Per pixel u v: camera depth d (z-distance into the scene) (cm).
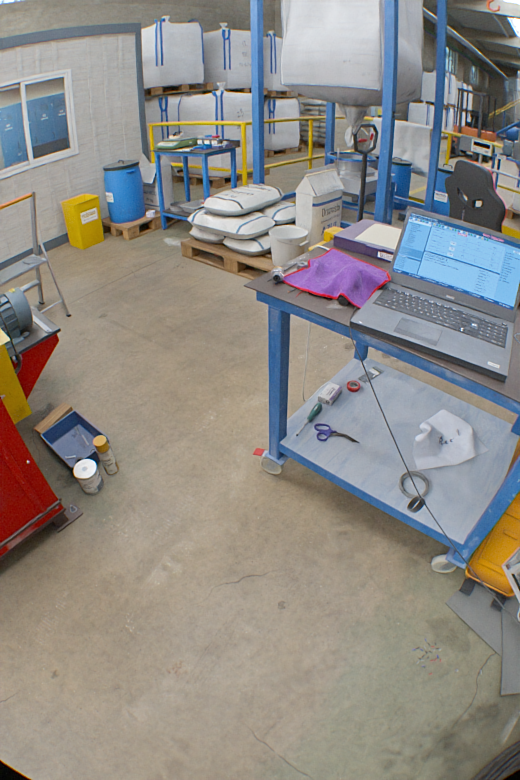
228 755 82.3
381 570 135.4
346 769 77.0
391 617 120.2
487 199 194.2
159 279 317.9
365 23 233.9
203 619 121.8
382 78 256.0
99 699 93.7
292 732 89.1
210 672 106.2
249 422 196.7
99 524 150.3
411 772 72.7
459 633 111.4
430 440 147.4
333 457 148.9
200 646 113.6
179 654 110.7
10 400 124.1
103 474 170.5
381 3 215.4
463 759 72.5
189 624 120.0
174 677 103.8
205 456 180.2
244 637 116.8
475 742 76.6
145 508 157.8
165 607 124.6
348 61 255.2
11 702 84.7
